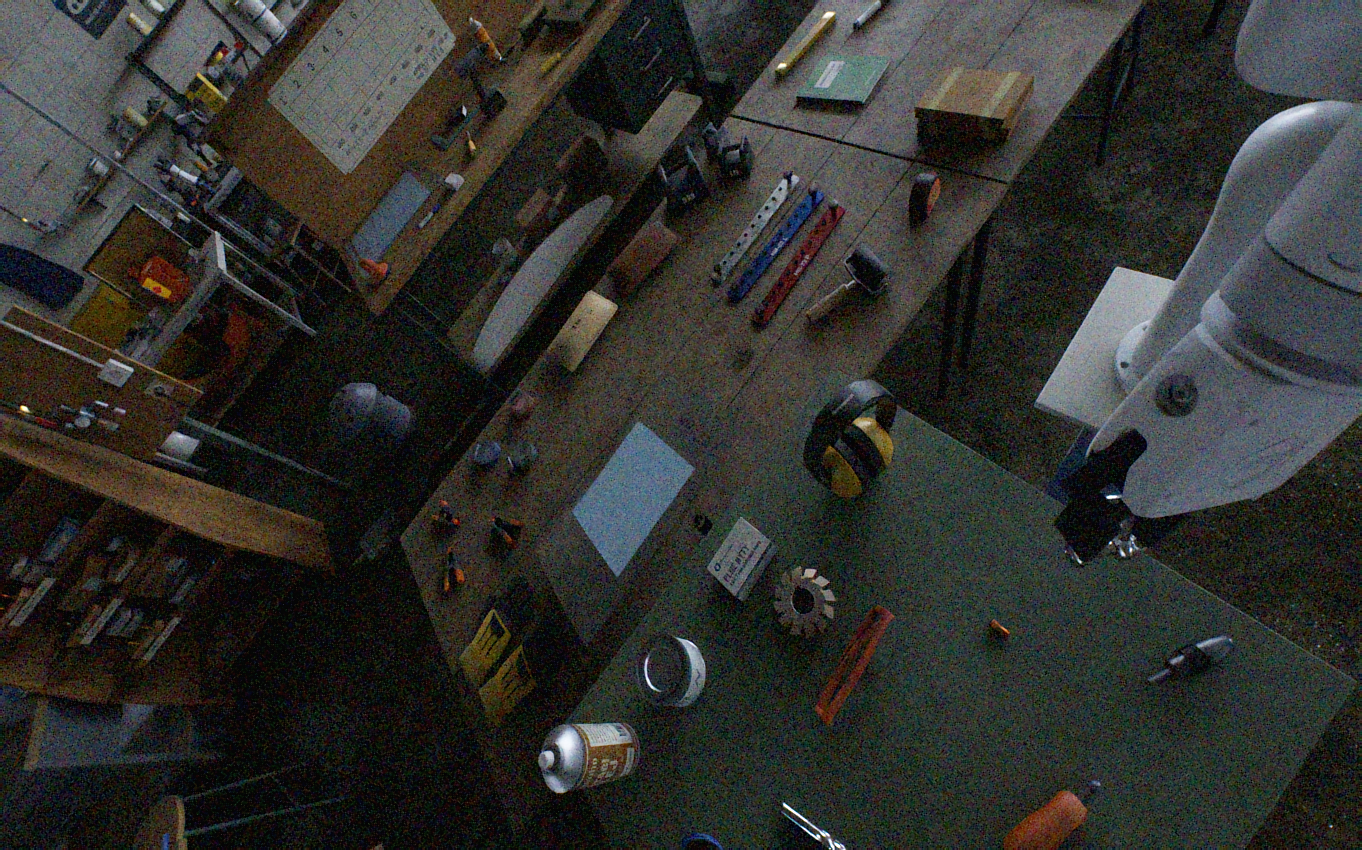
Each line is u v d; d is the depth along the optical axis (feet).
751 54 9.695
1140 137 5.583
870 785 1.904
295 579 9.014
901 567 2.147
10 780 6.722
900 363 5.856
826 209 3.953
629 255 4.625
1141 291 2.097
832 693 2.037
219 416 13.812
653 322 4.359
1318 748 3.385
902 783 1.862
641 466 3.242
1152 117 5.608
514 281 8.469
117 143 15.266
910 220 3.556
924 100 3.679
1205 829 1.488
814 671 2.145
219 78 15.117
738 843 2.027
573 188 9.654
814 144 4.300
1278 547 3.848
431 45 7.719
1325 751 3.366
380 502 9.580
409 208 7.426
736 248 4.216
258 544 8.407
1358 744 3.312
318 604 9.237
